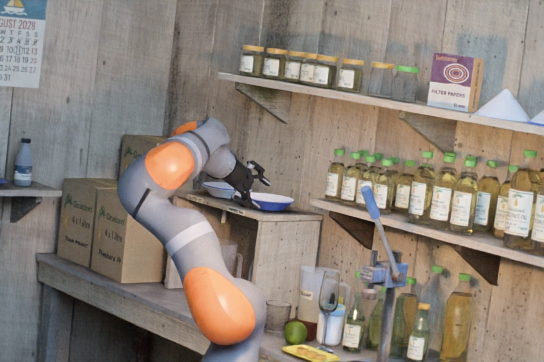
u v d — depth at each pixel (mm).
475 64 3620
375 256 3553
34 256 4756
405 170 4072
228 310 3240
